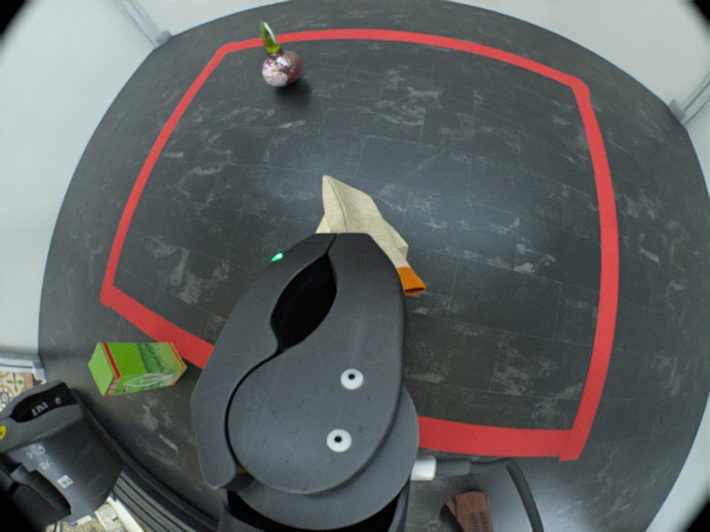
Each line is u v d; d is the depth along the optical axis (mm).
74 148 379
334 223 179
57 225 372
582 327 206
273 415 62
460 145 263
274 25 374
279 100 311
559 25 278
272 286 101
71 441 66
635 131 238
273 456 53
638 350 183
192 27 462
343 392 67
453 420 207
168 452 226
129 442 234
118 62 391
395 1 353
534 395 200
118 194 329
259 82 328
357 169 271
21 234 258
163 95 375
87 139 414
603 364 191
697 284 170
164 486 214
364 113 287
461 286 233
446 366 220
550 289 220
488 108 271
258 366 76
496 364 213
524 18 310
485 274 232
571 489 158
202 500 207
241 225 274
